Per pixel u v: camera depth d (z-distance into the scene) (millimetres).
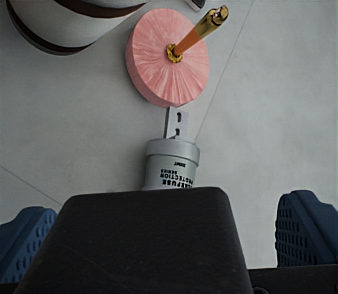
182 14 243
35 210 138
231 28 261
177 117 232
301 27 295
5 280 106
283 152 270
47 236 62
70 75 204
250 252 245
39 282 51
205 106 243
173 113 211
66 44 182
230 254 54
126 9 145
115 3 132
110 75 215
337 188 292
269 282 83
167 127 209
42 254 57
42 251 58
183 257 54
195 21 248
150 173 200
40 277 52
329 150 293
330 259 101
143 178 217
